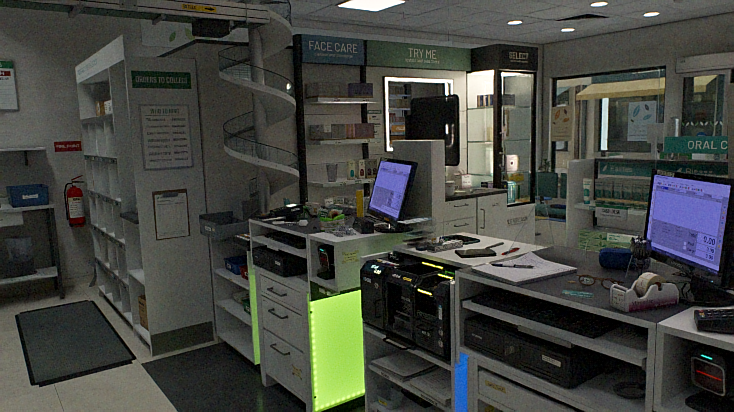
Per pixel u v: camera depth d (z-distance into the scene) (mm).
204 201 3797
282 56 3990
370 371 2399
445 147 2700
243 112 3852
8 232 5200
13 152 5164
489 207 4713
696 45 7684
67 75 5368
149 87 3507
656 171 1636
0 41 5023
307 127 4134
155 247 3629
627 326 1586
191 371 3451
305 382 2786
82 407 3034
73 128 5442
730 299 1442
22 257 5060
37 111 5247
